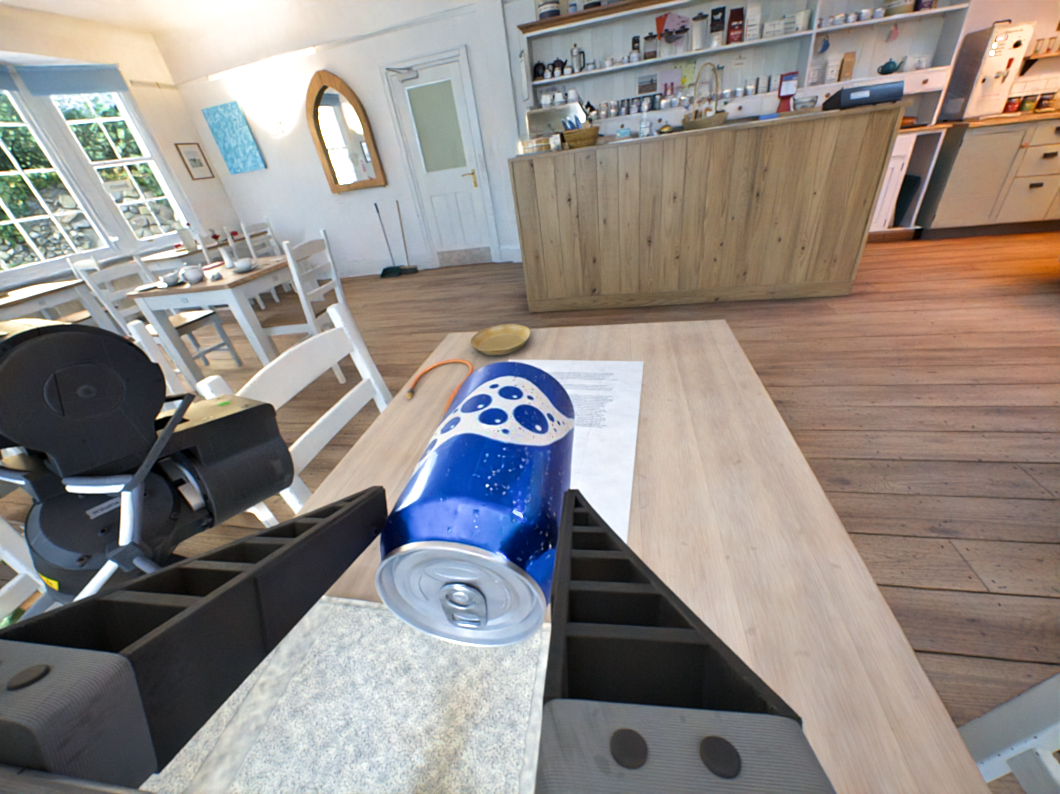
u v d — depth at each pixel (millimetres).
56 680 58
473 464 132
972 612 982
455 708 328
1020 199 3167
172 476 228
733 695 57
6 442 164
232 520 1635
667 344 840
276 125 4491
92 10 3433
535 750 298
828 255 2600
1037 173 3057
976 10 3005
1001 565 1068
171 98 4411
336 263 5315
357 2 3732
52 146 3767
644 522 466
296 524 114
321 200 4882
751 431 575
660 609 76
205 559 95
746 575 395
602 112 3640
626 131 2459
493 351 877
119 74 3910
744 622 358
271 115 4298
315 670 369
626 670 65
